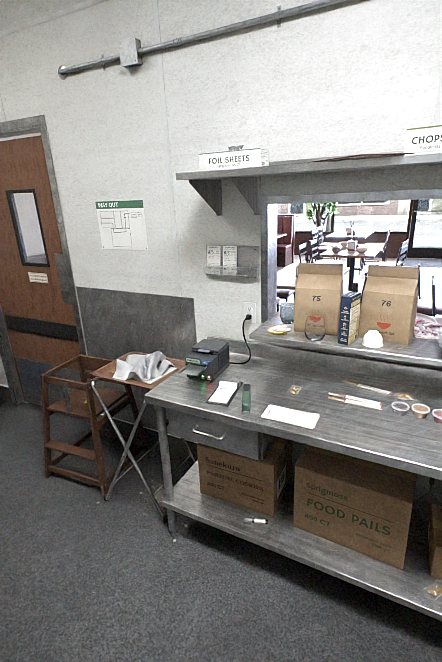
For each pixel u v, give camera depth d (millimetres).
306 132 1684
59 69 2171
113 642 1621
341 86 1571
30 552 2047
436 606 1462
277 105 1705
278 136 1743
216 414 1618
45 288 2898
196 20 1753
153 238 2241
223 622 1672
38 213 2673
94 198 2352
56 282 2819
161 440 1877
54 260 2755
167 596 1789
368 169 1606
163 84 1917
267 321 2016
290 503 1955
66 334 2932
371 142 1583
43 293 2927
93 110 2158
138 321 2500
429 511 1872
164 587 1830
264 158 1656
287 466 2015
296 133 1704
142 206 2204
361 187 1651
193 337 2330
